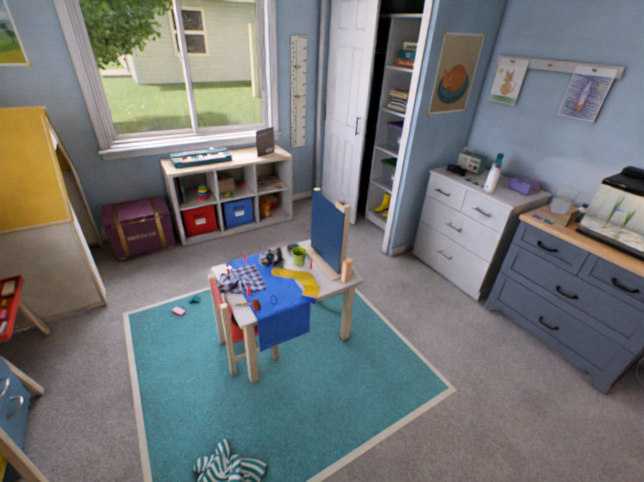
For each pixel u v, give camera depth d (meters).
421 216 2.751
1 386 1.425
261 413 1.696
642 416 1.772
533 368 2.000
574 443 1.639
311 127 3.449
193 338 2.078
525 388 1.884
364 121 2.812
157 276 2.571
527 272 2.078
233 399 1.753
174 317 2.218
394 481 1.469
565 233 1.837
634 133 1.822
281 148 3.207
